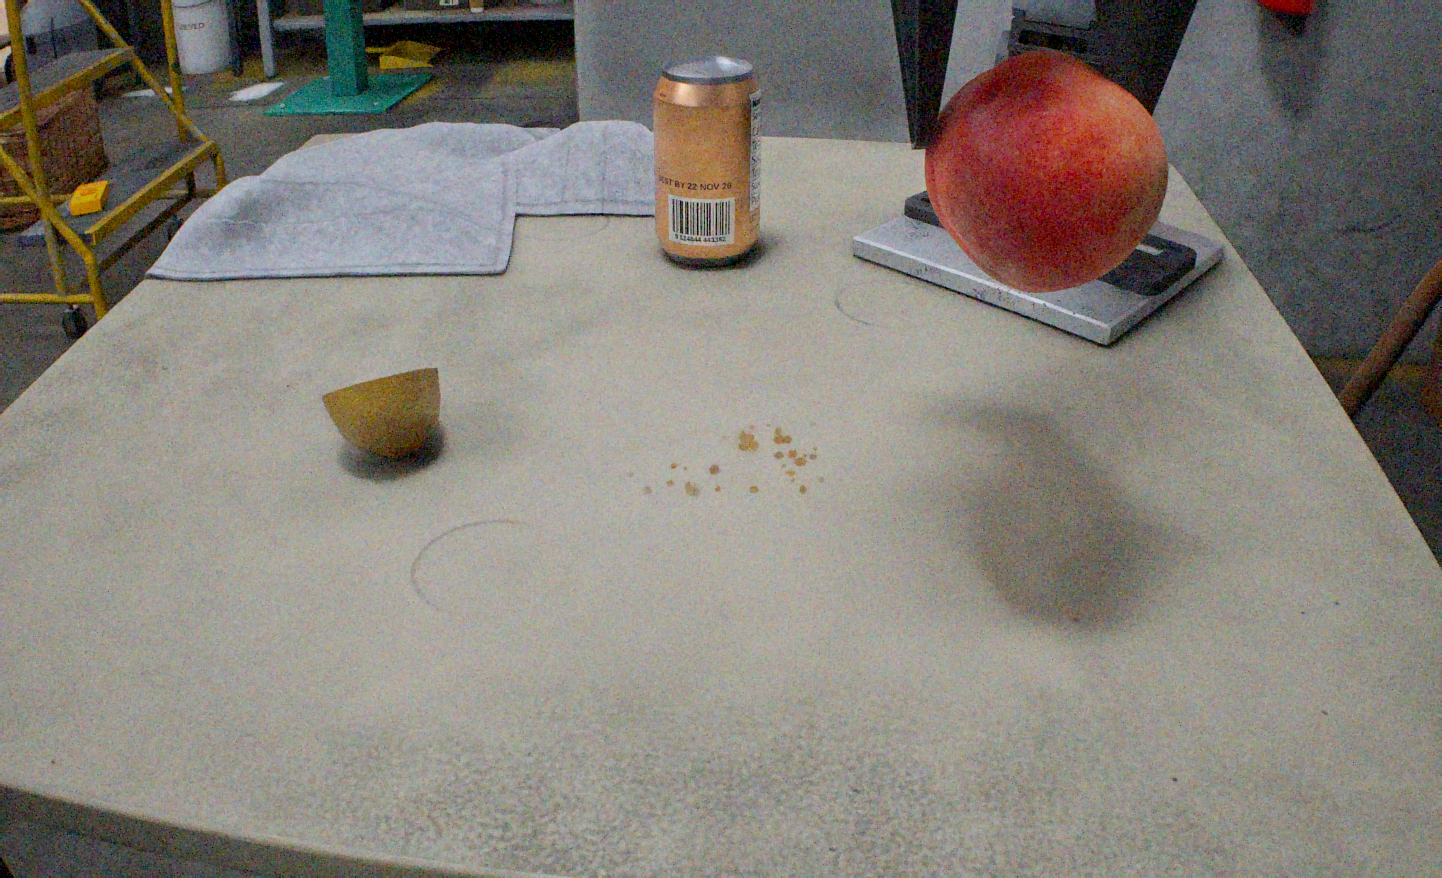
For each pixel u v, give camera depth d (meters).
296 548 0.499
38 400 0.609
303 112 3.714
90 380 0.629
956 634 0.457
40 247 2.795
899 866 0.359
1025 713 0.418
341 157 0.950
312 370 0.638
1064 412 0.603
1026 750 0.402
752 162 0.725
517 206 0.834
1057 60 0.379
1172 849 0.359
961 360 0.651
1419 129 2.017
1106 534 0.512
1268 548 0.501
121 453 0.562
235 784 0.380
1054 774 0.392
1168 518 0.522
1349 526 0.514
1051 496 0.538
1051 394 0.619
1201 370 0.645
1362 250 2.157
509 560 0.496
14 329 2.373
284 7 4.554
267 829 0.364
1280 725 0.406
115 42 2.536
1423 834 0.353
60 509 0.518
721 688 0.431
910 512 0.528
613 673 0.438
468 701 0.423
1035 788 0.387
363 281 0.740
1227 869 0.350
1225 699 0.420
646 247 0.783
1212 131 2.077
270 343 0.666
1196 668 0.436
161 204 3.028
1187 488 0.543
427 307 0.706
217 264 0.759
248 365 0.643
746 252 0.757
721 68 0.722
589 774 0.394
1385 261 2.162
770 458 0.565
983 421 0.595
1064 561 0.496
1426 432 2.026
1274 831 0.362
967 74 2.077
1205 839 0.362
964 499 0.536
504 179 0.855
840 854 0.364
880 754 0.402
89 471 0.547
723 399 0.612
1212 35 1.987
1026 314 0.695
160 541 0.500
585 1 2.068
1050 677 0.434
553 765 0.397
